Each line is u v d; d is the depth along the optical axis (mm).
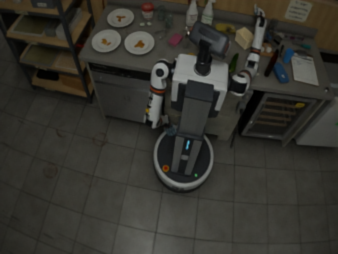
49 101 2377
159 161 1816
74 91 2351
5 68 2611
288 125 2036
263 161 2103
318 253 1513
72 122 2247
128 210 1763
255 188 1931
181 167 1635
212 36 1027
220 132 2097
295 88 1544
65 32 1716
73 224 1631
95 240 1574
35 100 2366
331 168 2037
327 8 1725
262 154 2151
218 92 1138
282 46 1791
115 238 1604
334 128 1821
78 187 1840
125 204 1793
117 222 1689
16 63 2679
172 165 1645
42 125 2185
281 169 2049
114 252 1531
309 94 1519
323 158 2113
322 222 1692
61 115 2285
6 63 2665
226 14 1929
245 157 2129
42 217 1623
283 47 1789
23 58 2137
